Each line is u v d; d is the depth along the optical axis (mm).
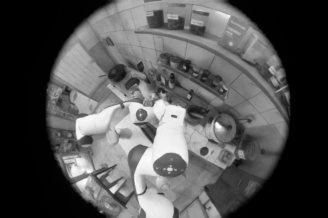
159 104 306
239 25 102
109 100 1810
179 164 123
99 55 1070
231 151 649
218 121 557
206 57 408
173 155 127
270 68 120
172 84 788
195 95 860
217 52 206
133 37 545
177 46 456
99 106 1774
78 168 1163
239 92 435
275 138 346
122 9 262
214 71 460
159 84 917
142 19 332
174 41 428
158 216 113
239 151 673
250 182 466
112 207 434
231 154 638
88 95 1297
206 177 1197
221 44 208
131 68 1244
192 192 1097
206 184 1138
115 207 451
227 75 411
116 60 1300
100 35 673
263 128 440
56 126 682
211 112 795
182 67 576
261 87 166
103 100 1783
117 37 618
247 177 525
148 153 203
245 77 319
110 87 1144
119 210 449
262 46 106
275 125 299
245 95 409
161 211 126
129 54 869
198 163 1317
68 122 989
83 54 687
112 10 267
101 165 1252
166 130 192
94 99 1507
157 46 545
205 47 218
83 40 587
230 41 171
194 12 151
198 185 1148
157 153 134
